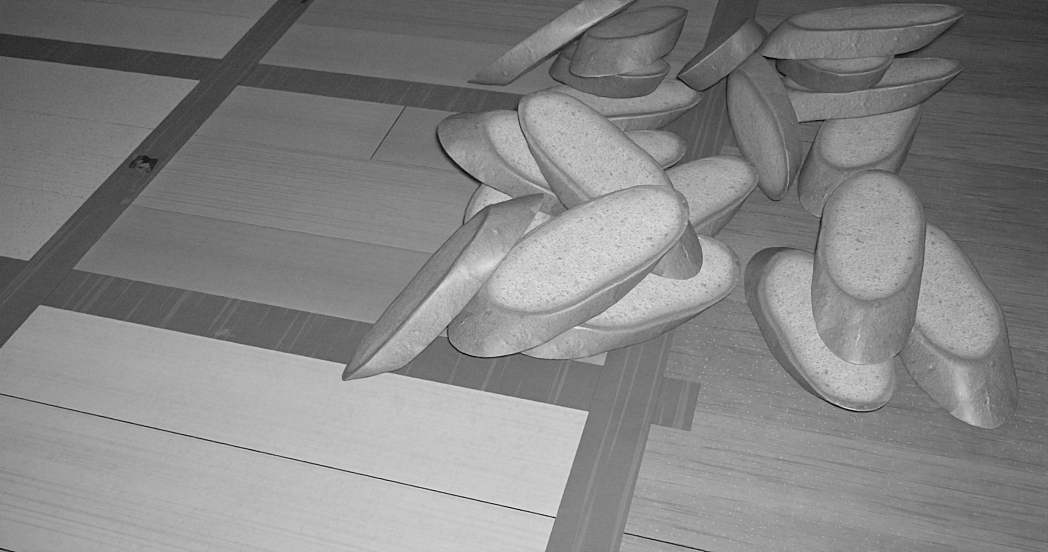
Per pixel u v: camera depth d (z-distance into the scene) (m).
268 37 0.939
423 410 0.599
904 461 0.554
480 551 0.527
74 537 0.547
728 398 0.593
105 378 0.632
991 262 0.666
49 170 0.802
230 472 0.573
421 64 0.890
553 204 0.664
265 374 0.627
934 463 0.552
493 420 0.590
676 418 0.584
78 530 0.550
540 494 0.551
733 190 0.701
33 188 0.785
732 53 0.732
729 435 0.573
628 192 0.614
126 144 0.823
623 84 0.747
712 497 0.543
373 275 0.689
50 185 0.787
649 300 0.623
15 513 0.560
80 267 0.712
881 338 0.579
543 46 0.807
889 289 0.592
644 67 0.756
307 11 0.974
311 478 0.567
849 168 0.710
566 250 0.603
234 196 0.764
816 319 0.602
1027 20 0.888
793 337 0.598
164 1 1.005
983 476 0.544
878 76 0.711
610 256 0.594
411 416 0.596
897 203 0.651
